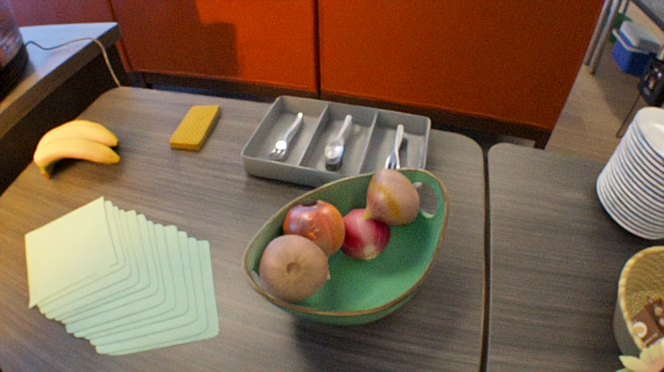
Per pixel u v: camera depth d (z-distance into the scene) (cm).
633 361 19.9
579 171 64.7
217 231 55.9
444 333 44.4
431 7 128.1
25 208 58.5
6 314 43.4
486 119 158.0
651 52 228.9
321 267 39.1
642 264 43.2
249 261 38.9
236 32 156.7
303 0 138.9
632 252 51.3
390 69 151.4
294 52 157.1
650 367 18.4
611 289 47.0
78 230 54.5
